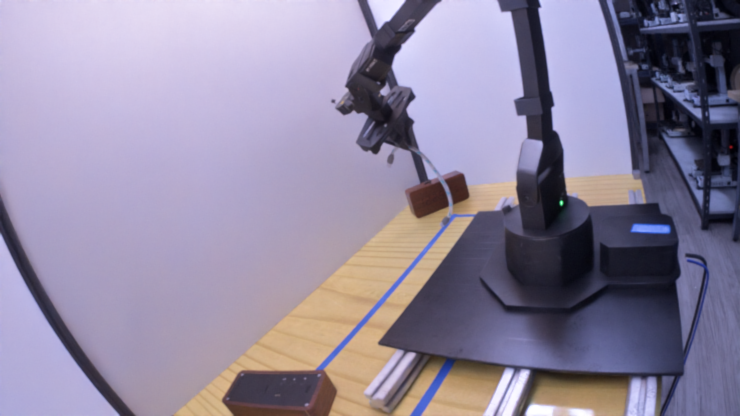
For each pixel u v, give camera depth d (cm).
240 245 59.0
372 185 87.1
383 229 88.9
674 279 31.3
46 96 31.5
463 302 46.8
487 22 71.8
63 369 24.6
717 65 102.6
